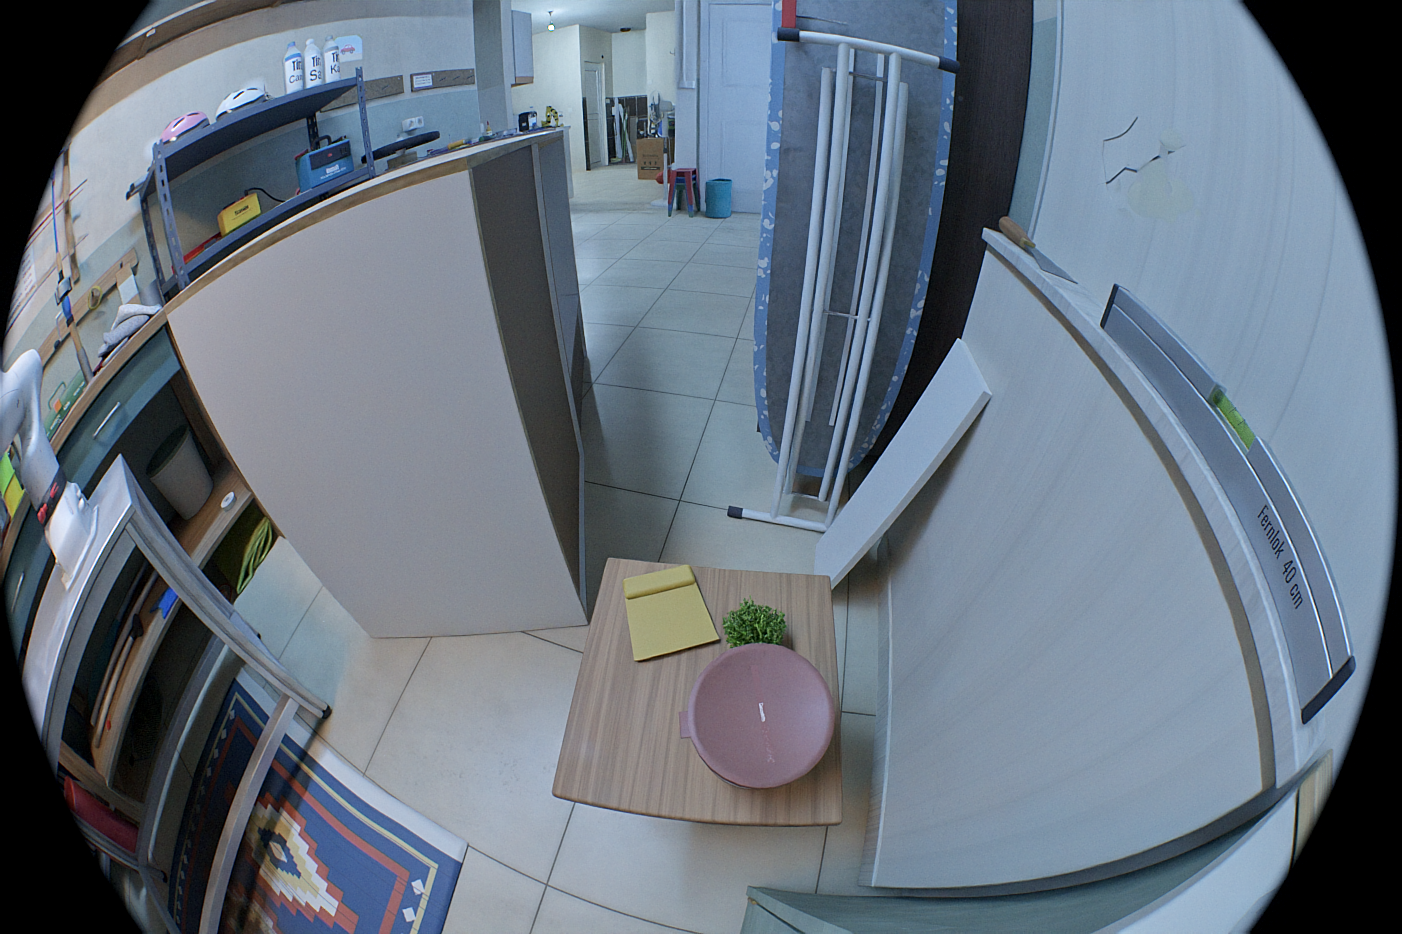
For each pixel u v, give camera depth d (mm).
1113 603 246
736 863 604
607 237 3188
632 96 6846
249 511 1015
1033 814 251
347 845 503
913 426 775
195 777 415
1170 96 135
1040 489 405
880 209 699
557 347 1071
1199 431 165
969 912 197
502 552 750
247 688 680
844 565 888
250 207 792
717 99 3145
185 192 562
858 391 927
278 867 385
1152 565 206
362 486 589
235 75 500
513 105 6088
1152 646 184
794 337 957
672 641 483
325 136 969
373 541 670
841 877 568
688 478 1296
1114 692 213
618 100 6939
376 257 388
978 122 614
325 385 466
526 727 780
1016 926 105
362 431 528
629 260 2726
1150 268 264
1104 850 142
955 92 590
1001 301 534
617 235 3221
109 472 291
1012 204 695
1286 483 74
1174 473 192
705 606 516
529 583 822
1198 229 171
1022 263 444
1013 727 345
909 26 505
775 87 659
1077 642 284
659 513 1201
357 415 510
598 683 453
